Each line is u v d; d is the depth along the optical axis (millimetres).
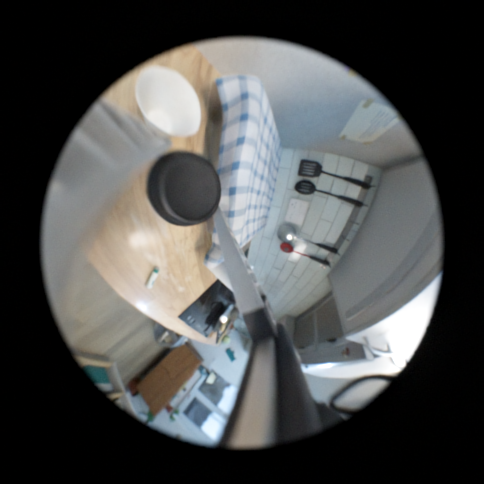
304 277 494
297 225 419
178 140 87
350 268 259
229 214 142
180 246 167
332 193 280
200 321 333
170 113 53
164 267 146
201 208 73
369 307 123
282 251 518
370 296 130
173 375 672
